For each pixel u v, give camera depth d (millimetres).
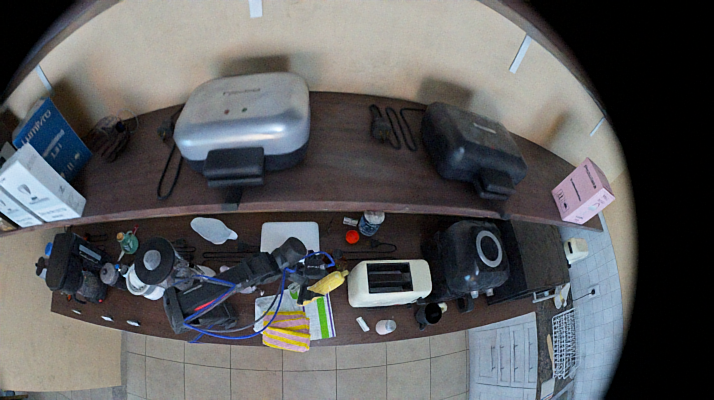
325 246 1015
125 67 346
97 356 1249
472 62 343
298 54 407
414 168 417
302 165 412
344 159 419
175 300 487
